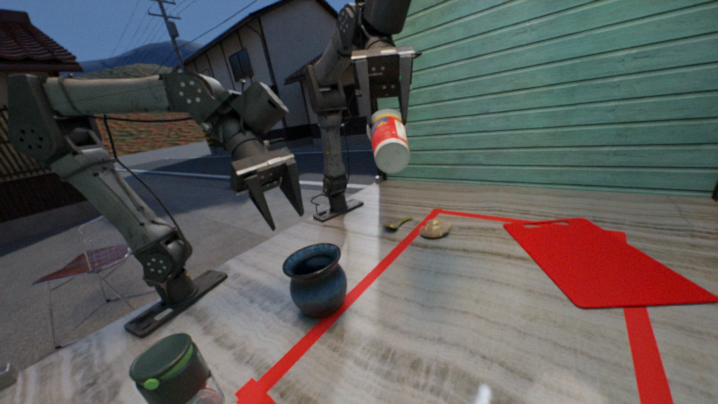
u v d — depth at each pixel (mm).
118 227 444
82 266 1654
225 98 386
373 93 430
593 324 345
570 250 495
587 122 696
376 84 419
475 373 309
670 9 541
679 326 322
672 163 626
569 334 337
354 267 561
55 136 373
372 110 1084
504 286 439
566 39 660
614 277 412
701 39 531
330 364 349
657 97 601
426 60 895
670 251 455
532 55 714
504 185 892
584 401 264
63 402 350
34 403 354
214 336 429
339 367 343
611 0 588
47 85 357
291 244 713
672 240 483
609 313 357
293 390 322
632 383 272
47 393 367
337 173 804
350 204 923
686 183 623
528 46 712
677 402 249
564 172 771
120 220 439
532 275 453
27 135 364
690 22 532
